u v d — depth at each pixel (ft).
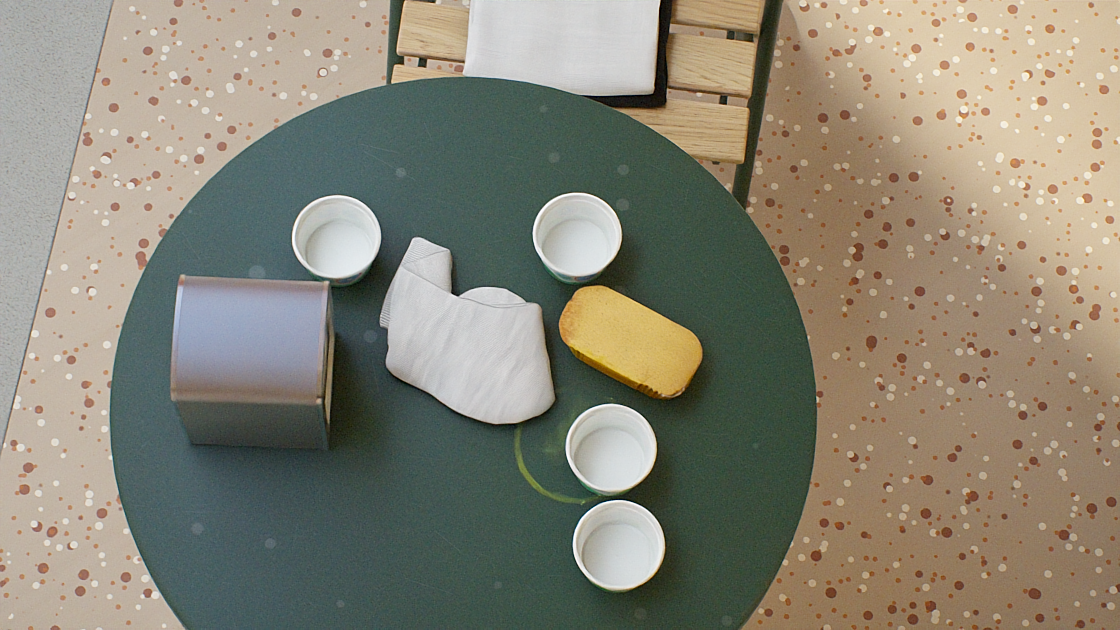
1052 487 10.369
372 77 10.874
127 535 10.297
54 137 10.788
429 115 8.257
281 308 7.538
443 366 7.938
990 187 10.741
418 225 8.148
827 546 10.295
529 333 7.934
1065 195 10.732
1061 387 10.490
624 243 8.133
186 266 8.106
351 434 7.949
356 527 7.864
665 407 7.978
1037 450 10.413
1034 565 10.276
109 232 10.668
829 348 10.535
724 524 7.871
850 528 10.317
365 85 10.863
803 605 10.225
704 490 7.902
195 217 8.153
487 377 7.904
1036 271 10.635
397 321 7.962
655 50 9.177
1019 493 10.361
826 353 10.529
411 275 7.969
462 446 7.939
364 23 10.945
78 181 10.733
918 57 10.910
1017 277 10.627
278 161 8.209
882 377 10.500
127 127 10.804
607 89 9.172
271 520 7.869
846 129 10.814
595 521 7.809
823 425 10.440
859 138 10.802
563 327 7.945
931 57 10.910
